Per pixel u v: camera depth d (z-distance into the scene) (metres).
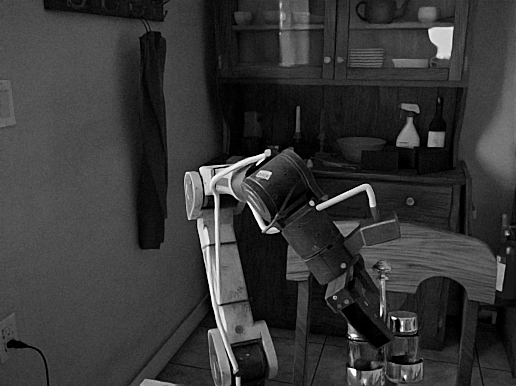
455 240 1.085
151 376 2.220
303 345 1.211
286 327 2.648
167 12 1.957
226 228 0.880
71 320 1.660
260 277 2.563
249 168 0.659
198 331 2.631
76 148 1.613
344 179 2.324
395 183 2.268
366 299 0.610
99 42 1.684
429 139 2.466
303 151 2.518
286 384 2.215
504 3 2.336
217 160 2.531
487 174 2.557
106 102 1.751
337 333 2.579
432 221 2.270
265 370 0.815
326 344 2.520
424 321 2.397
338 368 2.326
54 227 1.542
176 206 2.356
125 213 1.929
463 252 1.082
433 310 2.370
